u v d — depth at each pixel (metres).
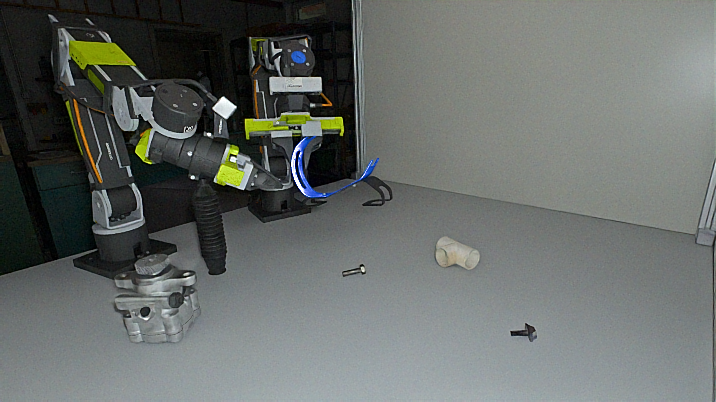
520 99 0.988
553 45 0.906
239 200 1.776
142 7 4.793
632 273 0.660
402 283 0.653
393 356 0.477
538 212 0.984
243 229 0.937
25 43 4.048
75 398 0.428
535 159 0.999
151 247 0.807
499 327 0.526
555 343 0.490
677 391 0.409
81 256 0.773
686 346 0.476
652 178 0.838
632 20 0.796
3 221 2.093
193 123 0.506
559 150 0.954
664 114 0.797
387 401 0.409
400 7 1.164
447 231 0.878
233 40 5.575
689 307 0.557
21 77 4.072
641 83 0.811
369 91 1.329
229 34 5.700
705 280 0.629
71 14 4.288
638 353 0.467
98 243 0.737
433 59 1.131
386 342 0.504
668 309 0.554
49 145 4.351
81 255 0.823
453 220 0.948
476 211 1.009
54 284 0.692
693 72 0.751
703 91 0.748
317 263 0.739
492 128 1.058
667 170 0.816
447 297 0.605
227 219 1.015
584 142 0.911
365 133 1.387
